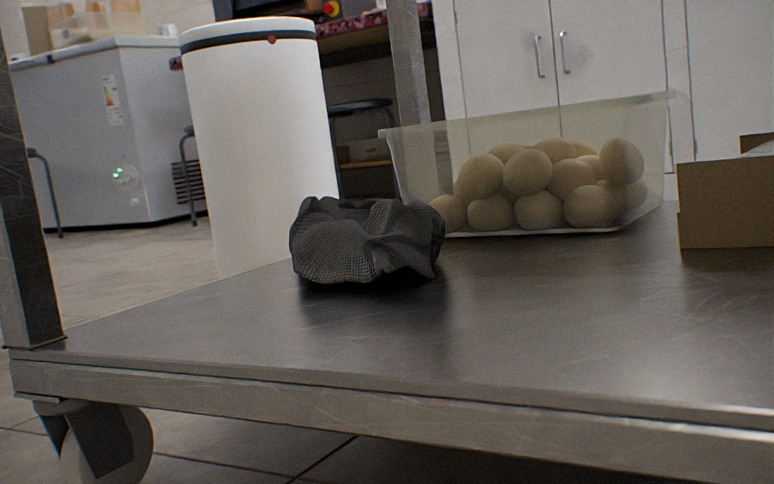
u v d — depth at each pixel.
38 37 4.321
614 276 0.737
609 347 0.532
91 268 2.668
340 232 0.872
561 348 0.543
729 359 0.481
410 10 1.328
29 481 0.914
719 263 0.735
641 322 0.580
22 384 0.772
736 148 2.265
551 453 0.471
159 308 0.872
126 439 0.826
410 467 0.811
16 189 0.750
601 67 2.425
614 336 0.555
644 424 0.438
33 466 0.958
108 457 0.806
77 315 1.872
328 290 0.847
